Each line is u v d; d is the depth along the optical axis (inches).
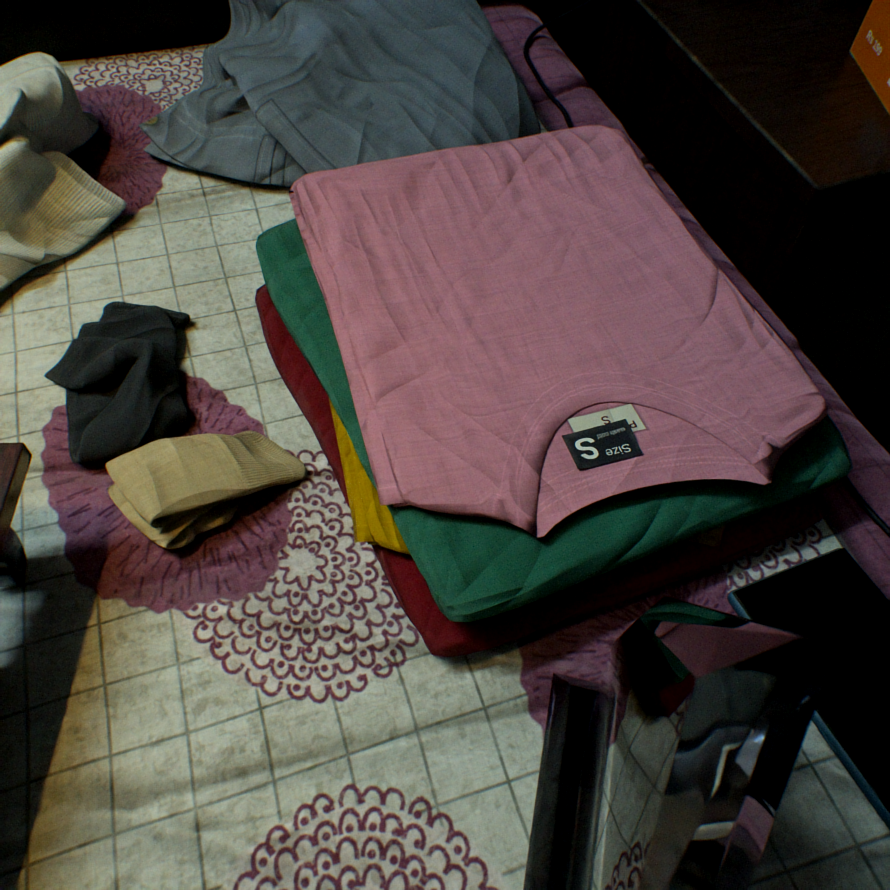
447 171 21.68
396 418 16.85
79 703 15.99
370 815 14.93
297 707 16.02
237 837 14.69
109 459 18.91
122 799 15.02
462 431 16.91
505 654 16.74
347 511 18.63
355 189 21.00
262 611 17.16
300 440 19.76
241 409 20.28
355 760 15.47
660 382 17.83
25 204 22.57
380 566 17.84
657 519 16.54
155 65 29.06
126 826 14.77
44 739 15.60
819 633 16.77
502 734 15.81
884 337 33.29
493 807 15.06
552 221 20.87
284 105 24.30
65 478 18.98
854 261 28.48
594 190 21.26
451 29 25.87
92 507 18.54
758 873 14.60
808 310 29.90
